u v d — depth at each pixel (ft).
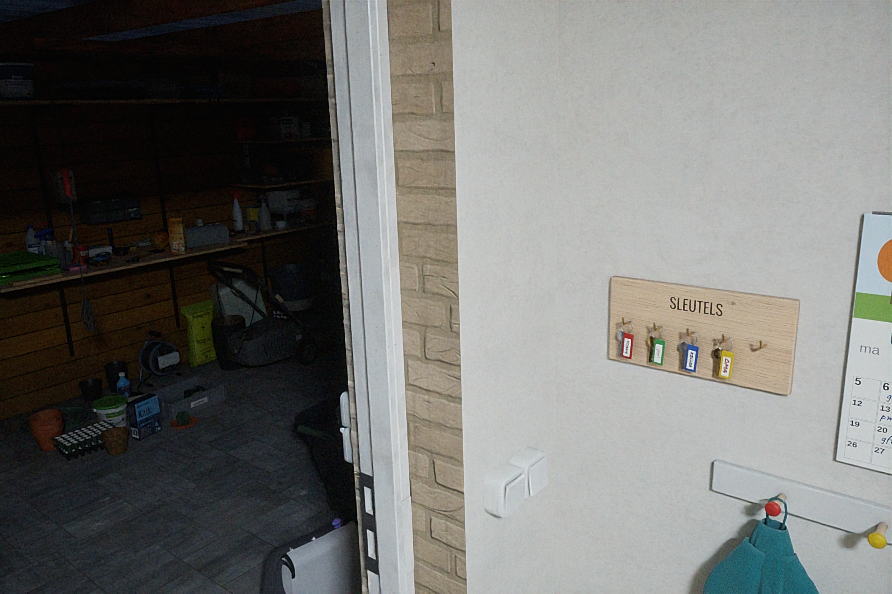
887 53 3.432
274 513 11.039
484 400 4.379
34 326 14.975
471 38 3.814
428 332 4.245
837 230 3.730
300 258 20.315
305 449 13.115
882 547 3.648
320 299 19.596
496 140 4.115
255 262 19.127
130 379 16.796
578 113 4.514
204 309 17.677
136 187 16.293
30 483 12.180
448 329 4.139
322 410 11.148
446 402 4.274
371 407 4.491
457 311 4.066
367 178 4.086
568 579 5.375
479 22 3.849
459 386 4.180
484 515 4.556
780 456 4.169
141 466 12.660
